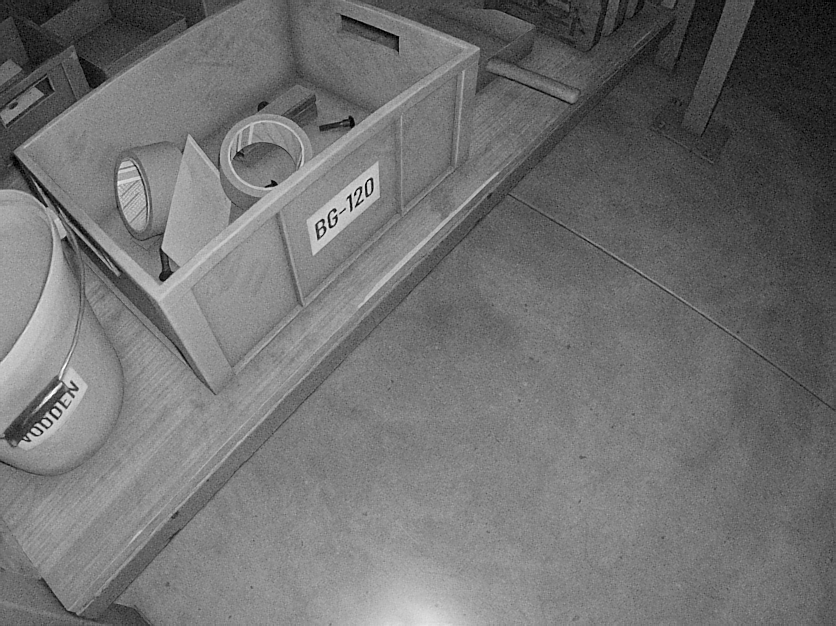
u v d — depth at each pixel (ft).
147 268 2.010
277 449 2.486
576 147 3.507
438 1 3.067
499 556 2.267
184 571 2.181
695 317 2.879
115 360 1.746
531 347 2.773
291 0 2.220
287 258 1.727
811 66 4.406
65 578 1.454
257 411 1.783
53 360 1.299
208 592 2.142
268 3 2.173
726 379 2.693
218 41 2.096
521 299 2.911
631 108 3.756
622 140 3.567
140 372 1.834
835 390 2.656
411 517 2.350
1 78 2.560
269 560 2.232
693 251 3.108
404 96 1.714
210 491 1.782
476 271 2.992
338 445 2.506
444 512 2.363
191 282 1.390
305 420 2.561
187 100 2.157
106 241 1.414
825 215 3.336
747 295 2.963
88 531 1.542
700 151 3.525
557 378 2.691
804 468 2.434
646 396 2.646
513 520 2.347
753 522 2.308
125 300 1.937
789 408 2.606
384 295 2.081
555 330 2.823
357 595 2.173
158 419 1.751
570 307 2.893
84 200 1.998
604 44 2.894
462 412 2.598
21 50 2.753
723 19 2.862
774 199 3.374
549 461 2.483
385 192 1.995
